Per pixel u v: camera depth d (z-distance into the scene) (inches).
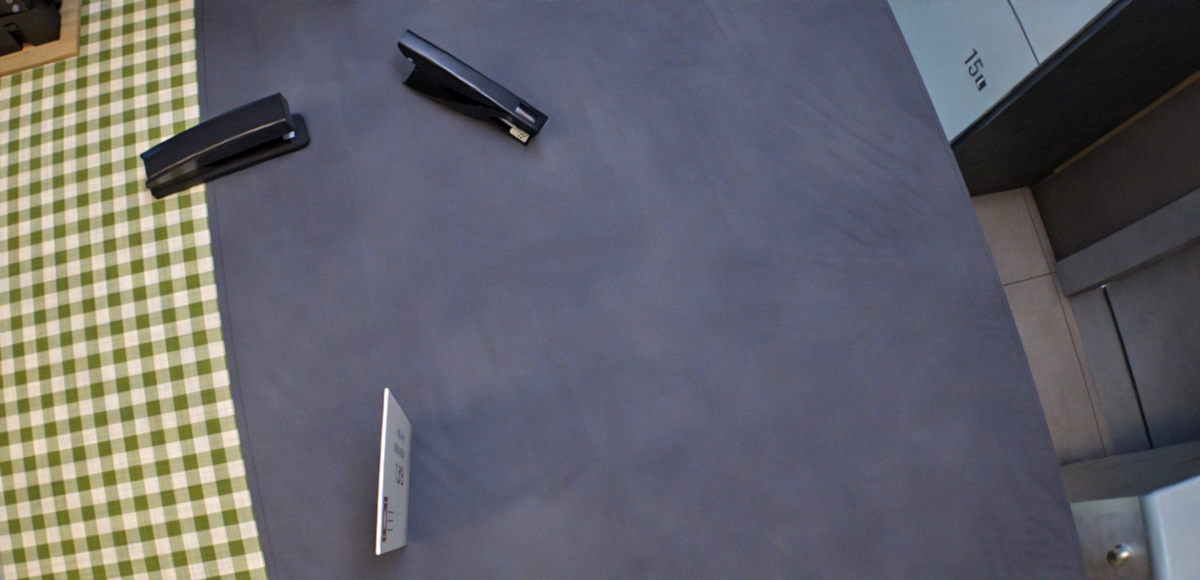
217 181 30.66
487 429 29.75
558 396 30.53
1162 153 56.30
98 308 28.44
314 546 27.48
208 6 32.76
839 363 32.74
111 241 29.25
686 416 31.10
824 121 35.94
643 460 30.36
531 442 29.88
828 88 36.51
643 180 33.61
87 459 26.79
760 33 36.77
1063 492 32.78
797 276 33.52
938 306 34.26
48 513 25.91
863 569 30.44
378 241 31.08
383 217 31.38
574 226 32.55
